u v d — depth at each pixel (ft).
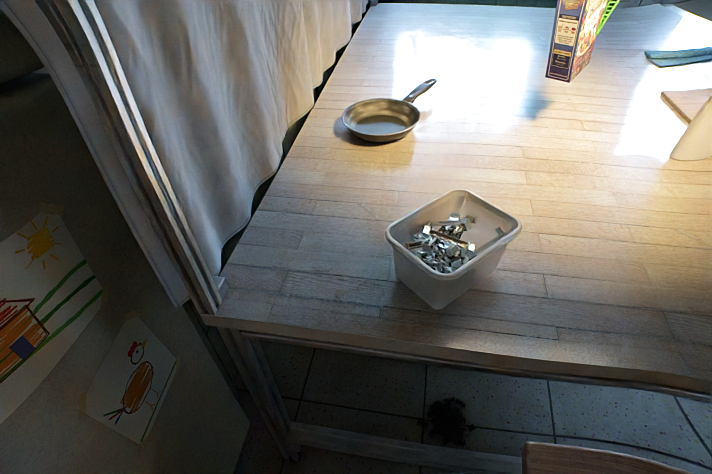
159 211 1.639
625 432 3.878
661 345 1.854
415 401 4.274
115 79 1.309
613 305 2.040
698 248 2.288
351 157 3.188
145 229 1.833
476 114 3.580
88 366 1.880
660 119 3.402
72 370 1.782
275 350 4.807
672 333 1.897
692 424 3.932
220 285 2.175
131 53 1.499
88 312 1.862
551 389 4.269
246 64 2.505
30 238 1.526
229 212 2.489
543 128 3.351
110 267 1.993
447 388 4.357
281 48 3.208
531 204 2.652
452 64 4.443
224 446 3.471
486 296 2.132
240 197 2.547
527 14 5.802
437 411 4.136
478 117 3.539
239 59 2.442
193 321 3.345
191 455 2.912
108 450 2.042
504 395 4.261
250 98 2.625
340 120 3.641
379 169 3.045
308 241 2.511
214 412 3.244
